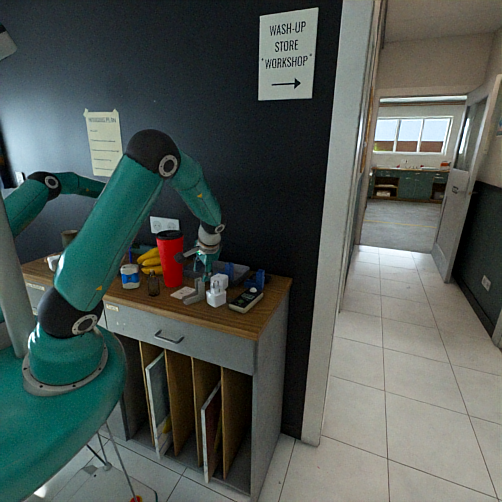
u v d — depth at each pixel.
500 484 1.302
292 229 1.171
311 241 1.156
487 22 2.992
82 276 0.498
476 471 1.353
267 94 1.044
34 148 1.593
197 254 0.871
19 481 0.452
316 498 1.238
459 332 2.381
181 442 1.324
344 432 1.527
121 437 1.369
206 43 1.079
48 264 1.318
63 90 1.398
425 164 8.353
